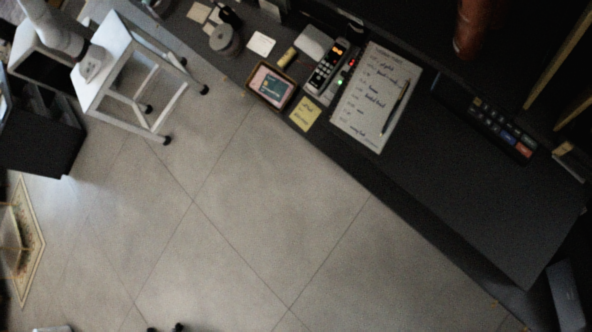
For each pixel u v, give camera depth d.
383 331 1.502
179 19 1.151
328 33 0.888
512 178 0.575
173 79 2.361
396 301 1.506
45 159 2.460
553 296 0.543
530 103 0.324
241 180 1.968
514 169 0.573
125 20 1.754
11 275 2.809
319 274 1.685
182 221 2.097
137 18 2.730
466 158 0.624
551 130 0.326
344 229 1.675
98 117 1.676
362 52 0.730
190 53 2.339
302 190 1.804
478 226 0.606
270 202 1.867
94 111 1.632
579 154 0.293
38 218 2.928
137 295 2.163
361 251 1.620
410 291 1.489
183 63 2.305
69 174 2.766
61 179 2.819
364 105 0.726
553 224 0.528
